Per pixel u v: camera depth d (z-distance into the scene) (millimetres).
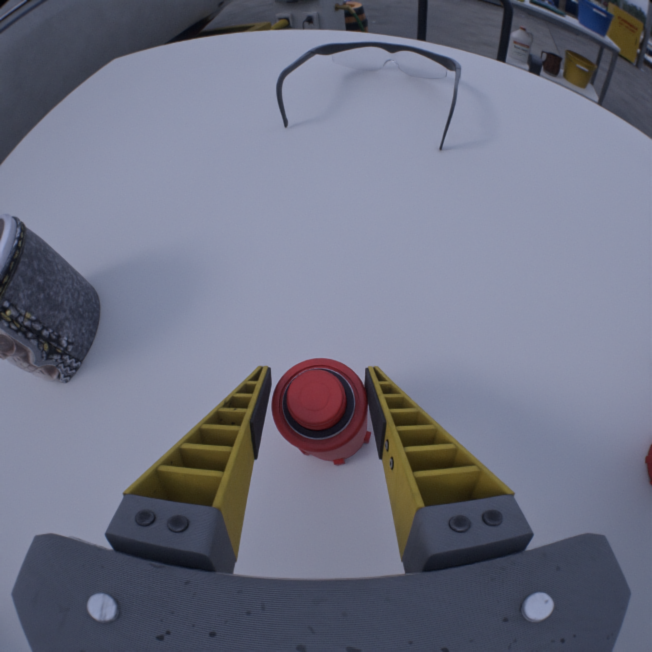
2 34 386
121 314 240
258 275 239
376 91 327
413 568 60
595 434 173
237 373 213
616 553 136
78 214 301
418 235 240
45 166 380
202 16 1768
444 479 74
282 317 224
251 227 257
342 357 210
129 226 277
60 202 320
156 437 201
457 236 237
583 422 177
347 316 220
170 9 1344
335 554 166
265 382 124
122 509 57
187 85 393
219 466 84
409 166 270
